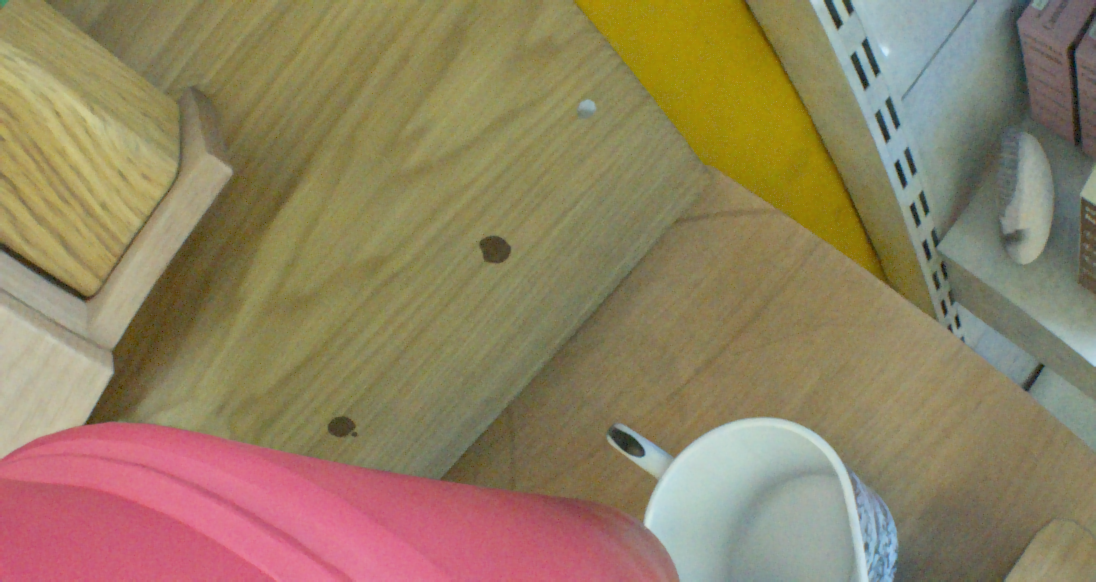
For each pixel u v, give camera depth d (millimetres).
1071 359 444
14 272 192
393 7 284
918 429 295
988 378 285
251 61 265
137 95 215
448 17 298
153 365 305
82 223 197
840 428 318
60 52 182
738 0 403
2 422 188
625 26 376
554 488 391
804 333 350
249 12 254
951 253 509
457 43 306
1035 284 456
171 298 295
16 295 184
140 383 305
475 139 335
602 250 408
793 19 368
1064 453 247
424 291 363
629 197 399
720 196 417
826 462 267
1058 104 453
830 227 557
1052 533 199
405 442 407
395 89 303
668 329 397
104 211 199
